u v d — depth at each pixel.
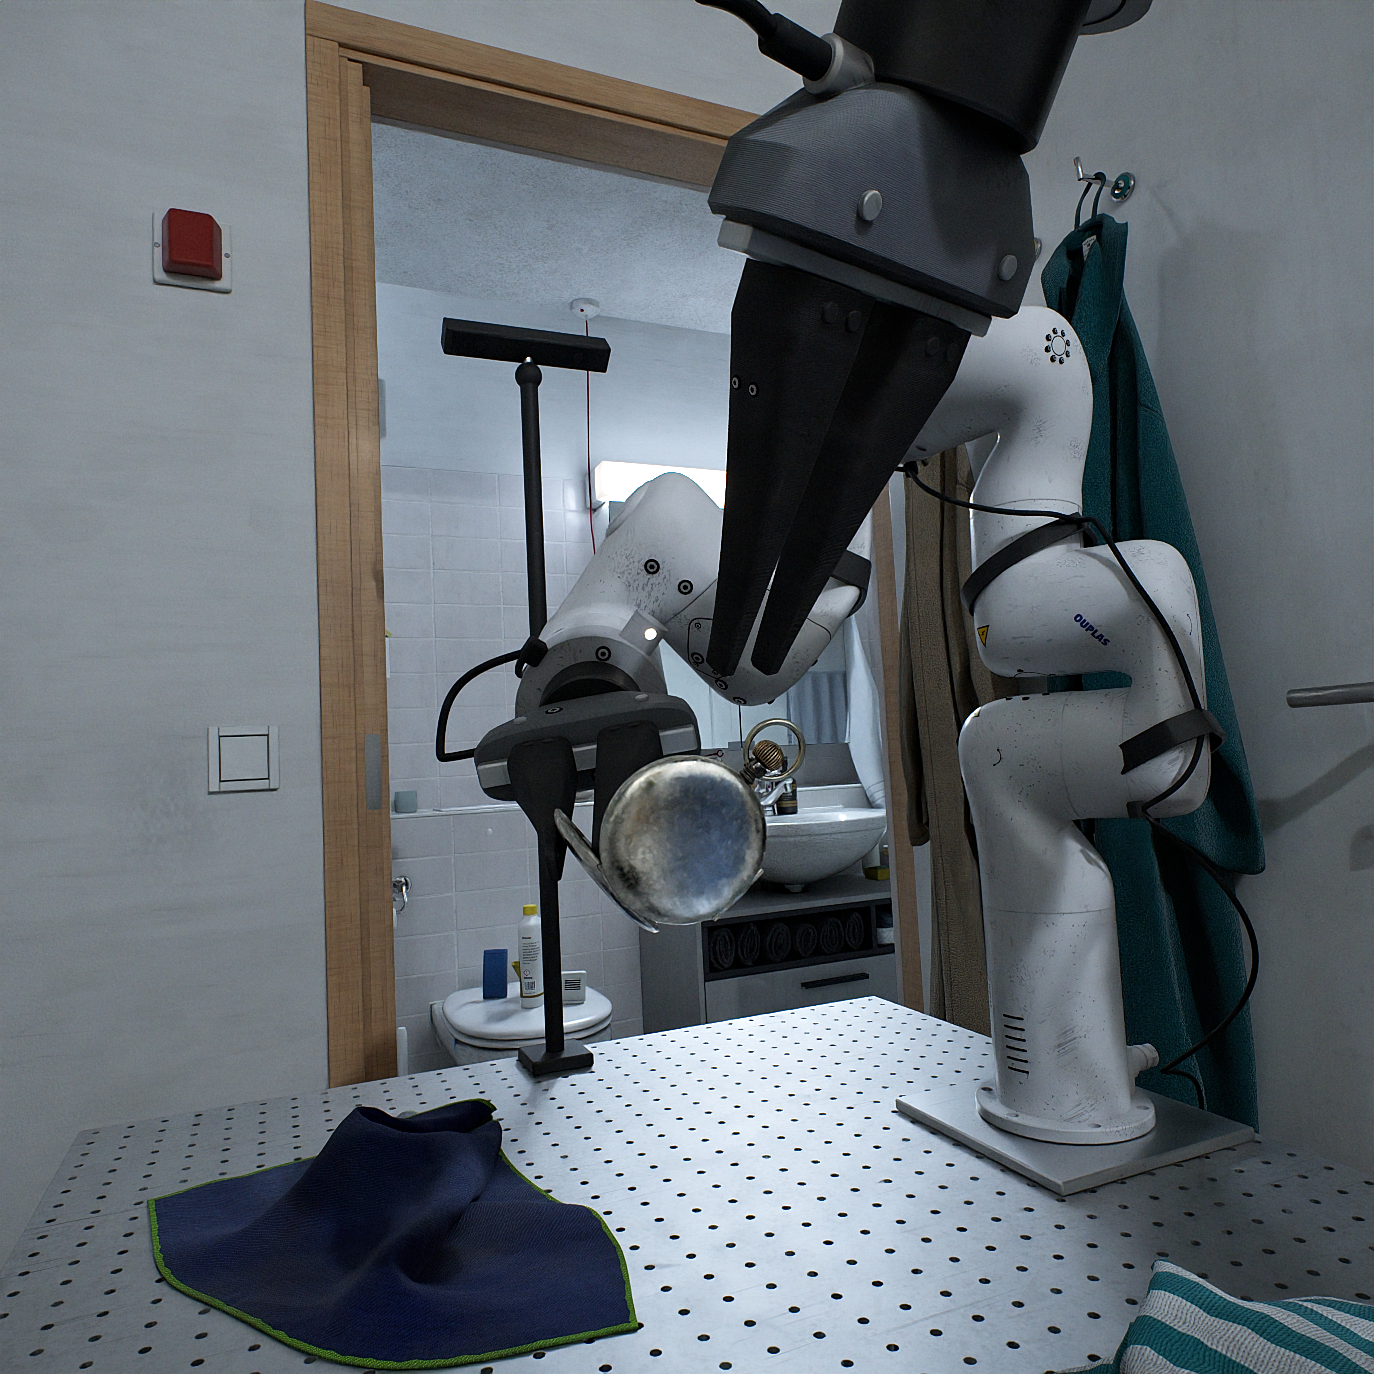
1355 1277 0.501
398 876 2.481
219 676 1.206
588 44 1.491
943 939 1.350
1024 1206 0.596
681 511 0.511
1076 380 0.713
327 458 1.271
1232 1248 0.535
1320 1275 0.505
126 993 1.136
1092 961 0.685
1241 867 1.020
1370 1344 0.356
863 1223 0.585
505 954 2.293
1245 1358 0.344
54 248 1.174
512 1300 0.515
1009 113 0.199
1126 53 1.184
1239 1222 0.563
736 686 0.540
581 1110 0.801
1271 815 1.030
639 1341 0.477
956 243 0.220
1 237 1.152
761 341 0.218
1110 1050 0.684
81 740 1.140
